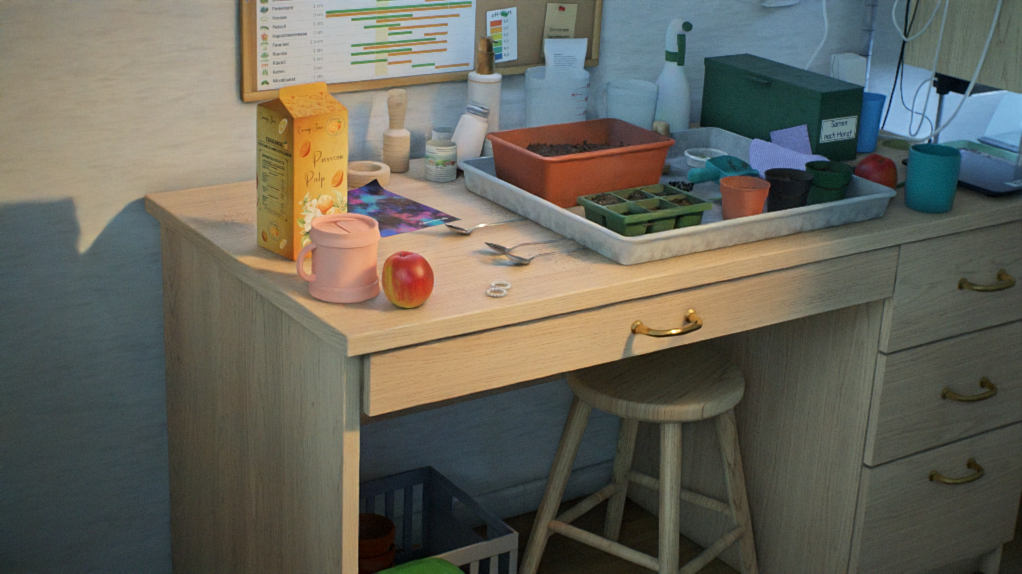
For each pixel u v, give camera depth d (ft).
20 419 7.805
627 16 9.186
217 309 7.265
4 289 7.548
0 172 7.358
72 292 7.752
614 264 7.041
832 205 7.598
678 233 7.074
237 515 7.461
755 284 7.344
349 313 6.322
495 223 7.436
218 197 7.735
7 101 7.273
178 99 7.752
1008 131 11.536
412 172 8.311
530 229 7.471
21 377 7.739
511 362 6.643
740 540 8.770
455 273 6.833
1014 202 8.283
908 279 7.973
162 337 8.113
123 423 8.140
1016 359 8.730
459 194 7.966
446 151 8.099
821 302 7.648
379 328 6.182
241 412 7.216
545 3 8.789
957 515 8.878
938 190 7.945
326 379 6.394
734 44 9.731
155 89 7.668
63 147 7.495
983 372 8.591
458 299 6.529
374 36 8.232
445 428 9.376
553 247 7.230
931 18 9.077
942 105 9.764
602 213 7.224
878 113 9.001
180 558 8.244
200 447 7.735
